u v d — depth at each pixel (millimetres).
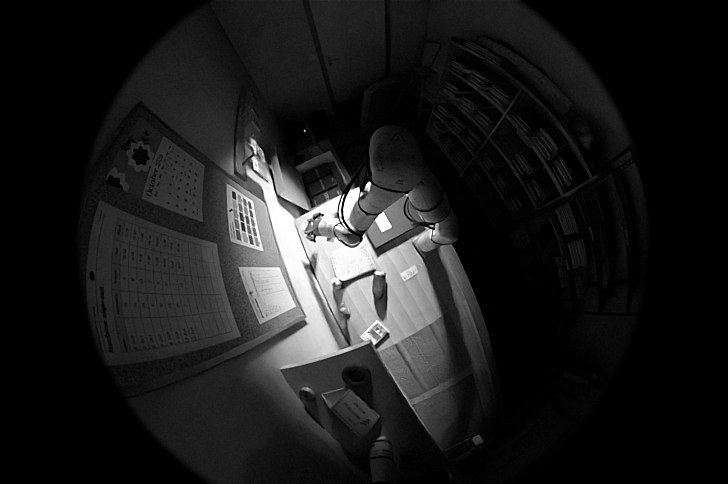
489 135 1092
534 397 721
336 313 842
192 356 115
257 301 348
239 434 83
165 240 146
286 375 286
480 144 1317
